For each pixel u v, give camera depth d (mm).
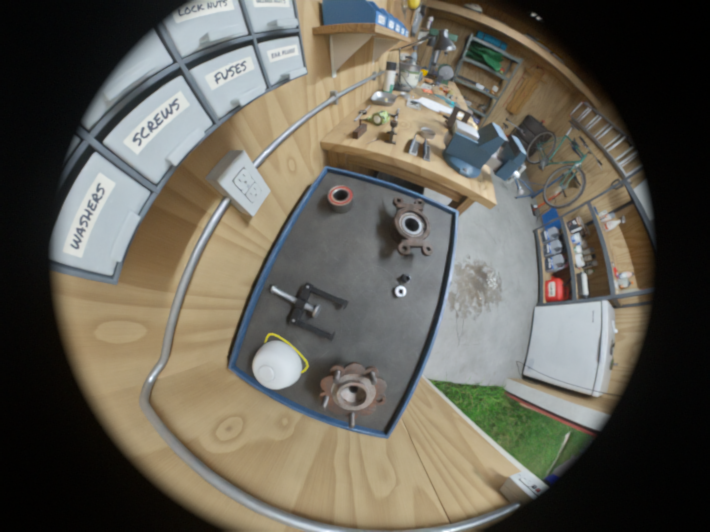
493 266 1215
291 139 315
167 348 132
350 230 389
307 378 281
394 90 649
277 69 78
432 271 357
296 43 71
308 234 386
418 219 354
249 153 227
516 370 859
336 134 445
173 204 130
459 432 245
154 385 93
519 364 876
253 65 58
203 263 217
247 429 146
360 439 217
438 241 381
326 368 290
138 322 94
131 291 86
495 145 263
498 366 906
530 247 1285
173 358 153
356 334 315
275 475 82
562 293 785
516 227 1369
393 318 325
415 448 197
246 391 242
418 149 423
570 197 877
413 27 414
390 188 429
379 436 218
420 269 358
